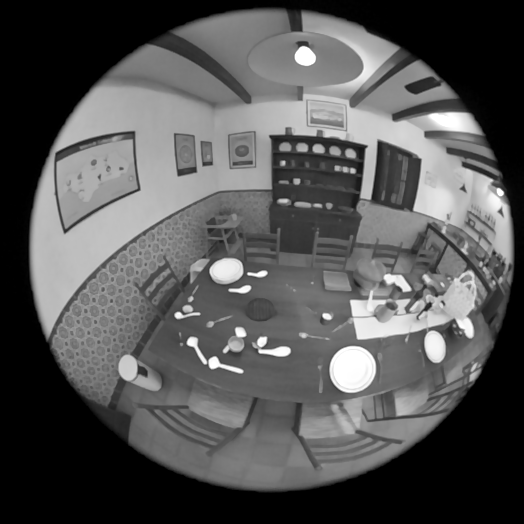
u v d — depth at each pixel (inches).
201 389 23.67
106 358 19.10
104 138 15.62
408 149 60.62
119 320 32.30
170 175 57.24
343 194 93.47
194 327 29.20
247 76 38.93
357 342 25.14
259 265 49.71
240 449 13.90
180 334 26.87
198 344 25.64
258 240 125.40
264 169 95.54
